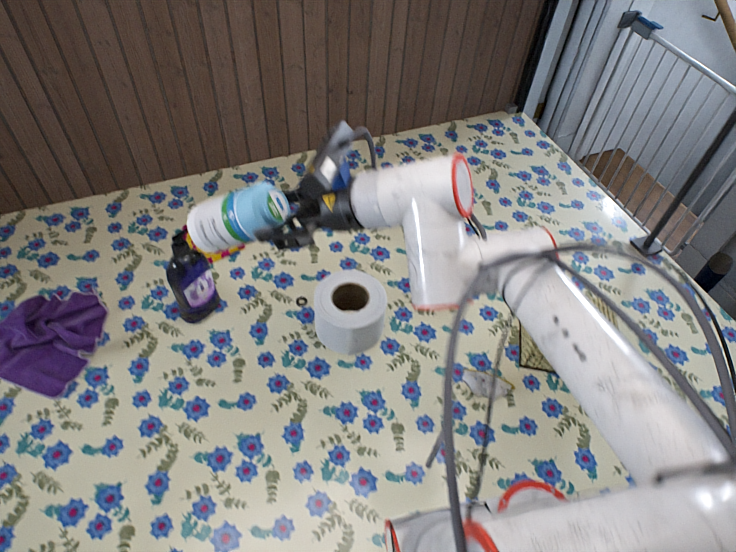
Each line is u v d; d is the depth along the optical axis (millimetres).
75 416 1006
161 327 1143
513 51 1586
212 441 989
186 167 1440
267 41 1266
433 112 1643
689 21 2379
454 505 349
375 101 1524
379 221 673
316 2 1243
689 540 320
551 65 2440
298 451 985
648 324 1218
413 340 1156
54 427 990
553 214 1442
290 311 1188
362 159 1551
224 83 1303
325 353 1123
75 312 1136
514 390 1091
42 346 1088
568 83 2424
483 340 1166
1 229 1300
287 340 1139
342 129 685
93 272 1230
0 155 1220
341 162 663
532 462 995
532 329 575
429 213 627
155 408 1024
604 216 1448
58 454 958
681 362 1156
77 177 1336
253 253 1294
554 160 1597
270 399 1049
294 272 1262
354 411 1042
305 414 1033
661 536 322
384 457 986
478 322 1196
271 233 730
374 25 1345
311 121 1489
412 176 635
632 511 339
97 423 999
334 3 1261
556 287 573
